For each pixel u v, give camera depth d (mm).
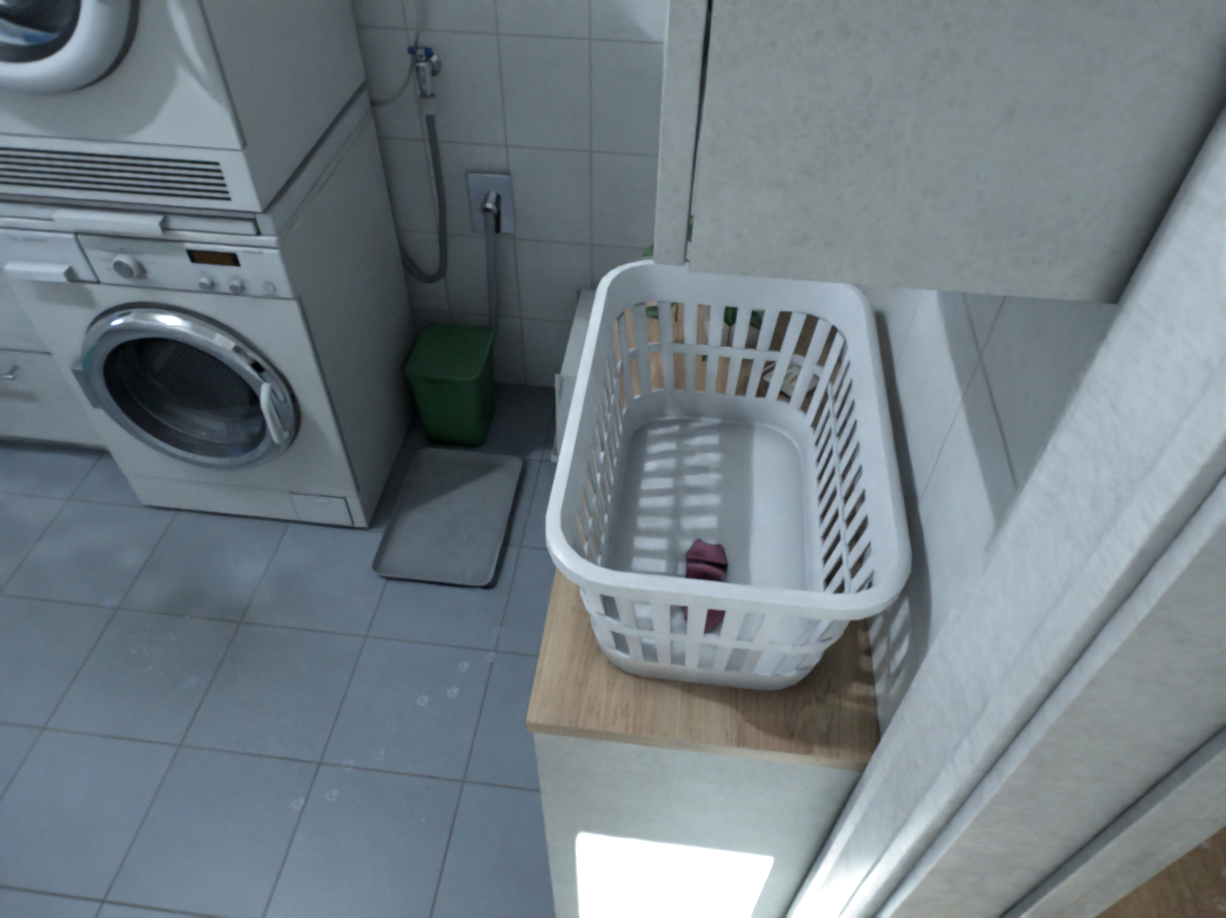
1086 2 349
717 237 449
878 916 826
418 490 2238
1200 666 448
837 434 1004
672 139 415
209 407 2103
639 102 1878
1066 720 503
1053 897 675
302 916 1532
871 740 869
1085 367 466
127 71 1311
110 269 1620
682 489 1100
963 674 623
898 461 903
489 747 1755
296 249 1606
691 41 381
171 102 1339
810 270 456
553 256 2195
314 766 1724
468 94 1913
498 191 2066
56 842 1617
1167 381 399
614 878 1211
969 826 626
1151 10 349
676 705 894
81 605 1986
